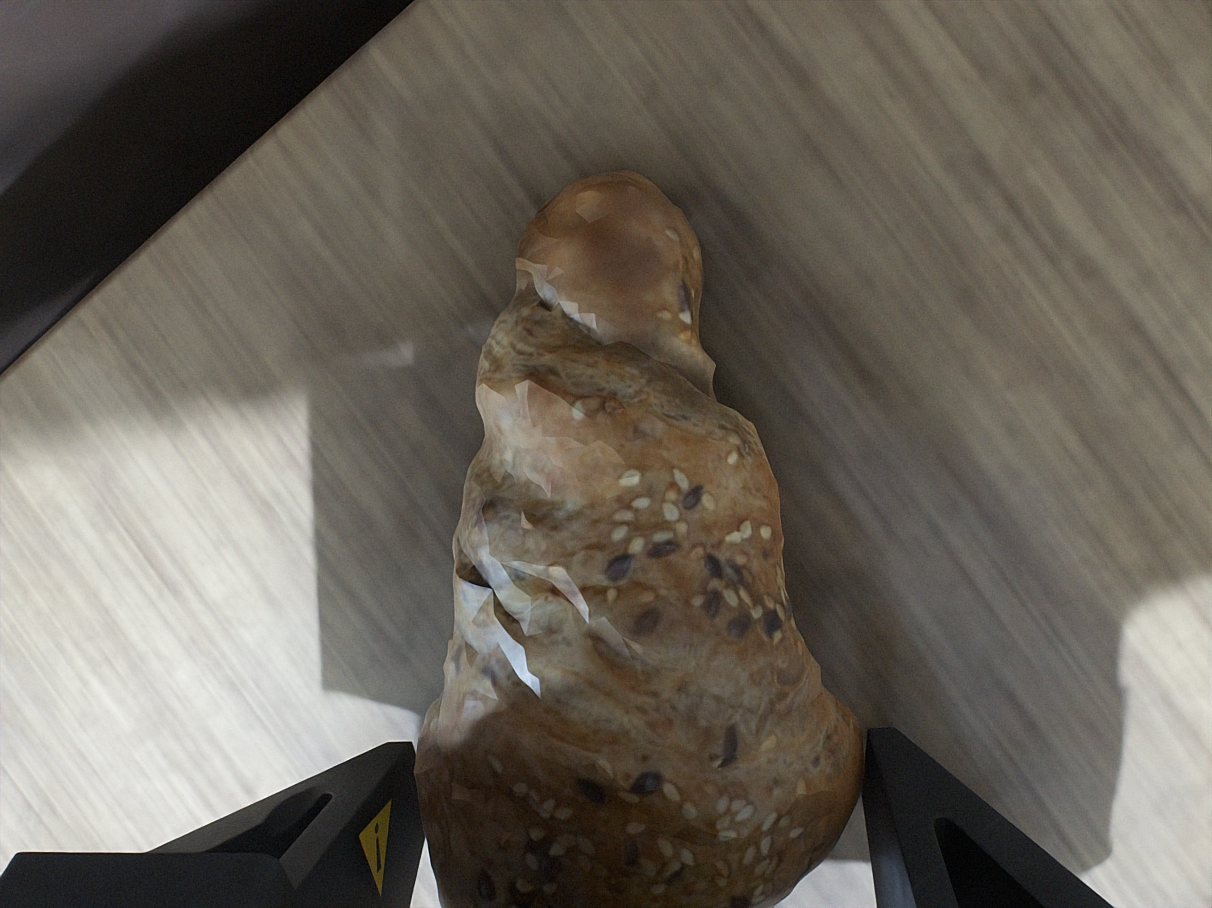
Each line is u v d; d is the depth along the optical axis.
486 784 0.111
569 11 0.141
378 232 0.149
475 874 0.112
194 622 0.163
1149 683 0.139
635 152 0.142
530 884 0.109
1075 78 0.131
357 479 0.155
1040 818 0.144
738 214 0.140
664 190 0.142
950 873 0.118
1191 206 0.131
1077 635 0.140
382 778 0.123
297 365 0.154
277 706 0.162
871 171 0.137
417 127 0.147
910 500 0.141
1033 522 0.139
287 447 0.156
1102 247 0.133
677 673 0.106
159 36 0.165
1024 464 0.138
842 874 0.150
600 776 0.103
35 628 0.168
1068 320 0.135
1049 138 0.132
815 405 0.142
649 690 0.106
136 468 0.161
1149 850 0.142
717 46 0.138
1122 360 0.134
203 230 0.154
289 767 0.163
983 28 0.132
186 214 0.154
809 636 0.146
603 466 0.111
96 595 0.165
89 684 0.168
